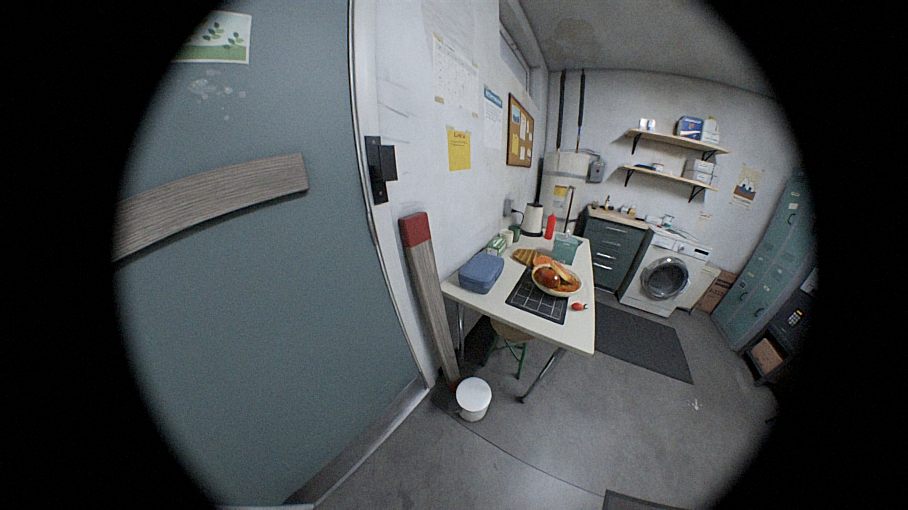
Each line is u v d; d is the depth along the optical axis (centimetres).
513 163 101.2
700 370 65.5
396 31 23.6
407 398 75.4
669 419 50.4
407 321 59.4
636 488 29.9
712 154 68.2
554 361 54.9
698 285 101.6
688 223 111.0
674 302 108.6
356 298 41.4
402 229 46.1
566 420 69.8
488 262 70.7
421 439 66.4
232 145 12.7
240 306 18.7
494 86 62.5
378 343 51.5
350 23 16.3
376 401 56.0
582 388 84.3
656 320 118.8
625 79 93.4
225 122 10.6
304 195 25.3
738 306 69.2
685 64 47.4
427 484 47.4
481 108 60.5
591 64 98.8
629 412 63.4
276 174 19.1
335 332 37.6
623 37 54.9
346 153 29.2
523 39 74.9
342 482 41.4
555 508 34.2
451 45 36.5
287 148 19.9
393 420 69.2
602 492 34.4
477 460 57.7
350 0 13.3
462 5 30.8
